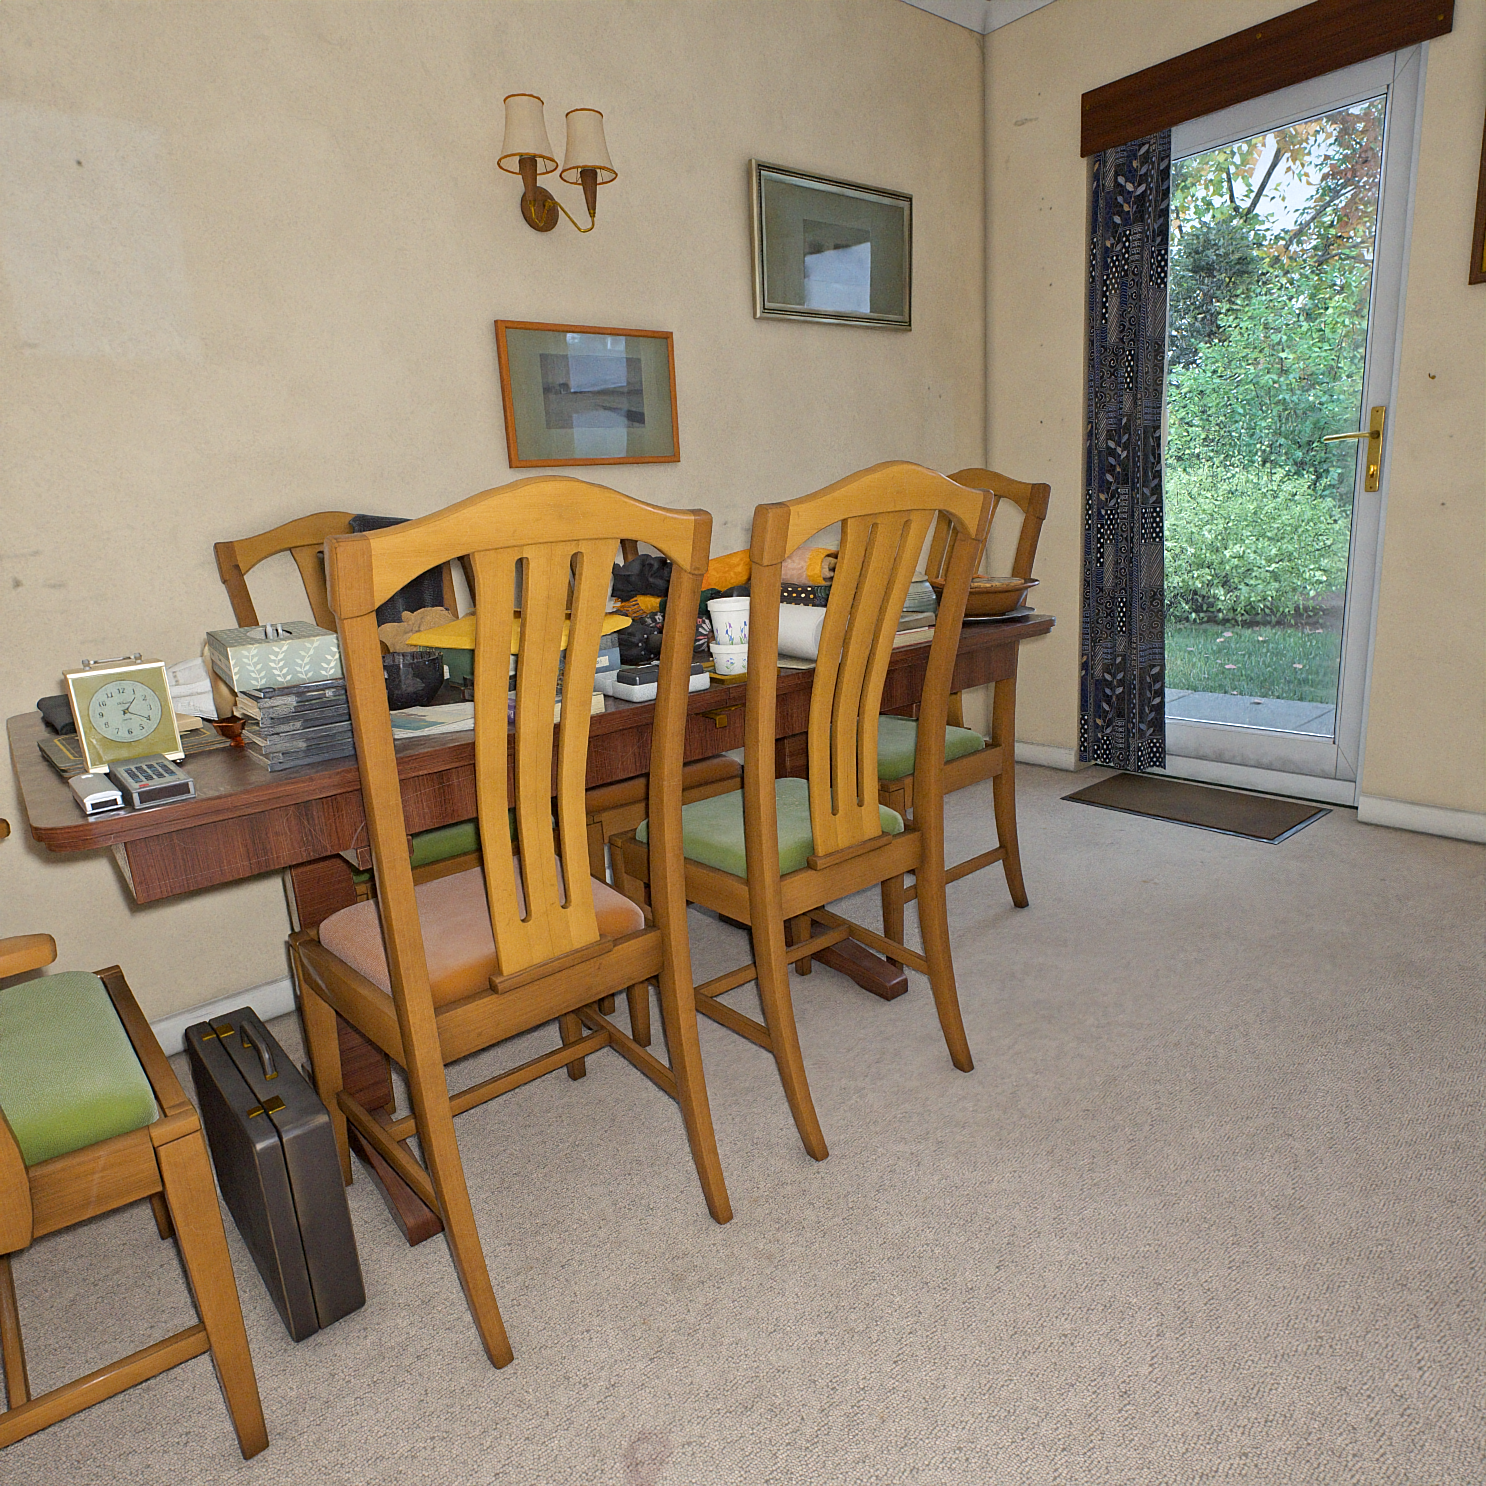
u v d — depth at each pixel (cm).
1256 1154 146.5
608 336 238.1
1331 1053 170.1
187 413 184.3
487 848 118.1
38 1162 94.7
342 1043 155.5
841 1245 134.5
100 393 175.1
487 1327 118.8
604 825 192.6
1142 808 299.1
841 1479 102.5
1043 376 323.8
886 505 134.5
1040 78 304.0
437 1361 120.5
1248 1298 121.2
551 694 115.3
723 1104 168.0
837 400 294.8
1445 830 261.4
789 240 271.4
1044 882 251.3
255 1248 133.5
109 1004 121.7
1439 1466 99.5
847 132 282.5
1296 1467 100.4
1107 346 307.6
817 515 128.3
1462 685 253.0
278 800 105.4
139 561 182.6
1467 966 195.6
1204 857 260.1
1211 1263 126.9
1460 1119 150.9
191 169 179.4
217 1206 103.0
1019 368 329.8
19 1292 136.7
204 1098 143.5
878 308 298.8
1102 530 323.4
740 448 272.9
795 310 276.3
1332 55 245.1
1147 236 290.9
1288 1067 167.0
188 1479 107.6
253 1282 135.4
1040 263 316.5
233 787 103.5
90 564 177.6
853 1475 102.8
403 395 210.1
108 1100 99.1
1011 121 314.0
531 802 120.4
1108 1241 131.8
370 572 93.6
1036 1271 127.7
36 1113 96.7
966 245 323.6
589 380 236.9
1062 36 296.3
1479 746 253.0
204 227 182.0
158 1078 108.0
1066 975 203.4
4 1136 87.9
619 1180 150.8
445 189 209.9
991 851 226.6
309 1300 123.4
